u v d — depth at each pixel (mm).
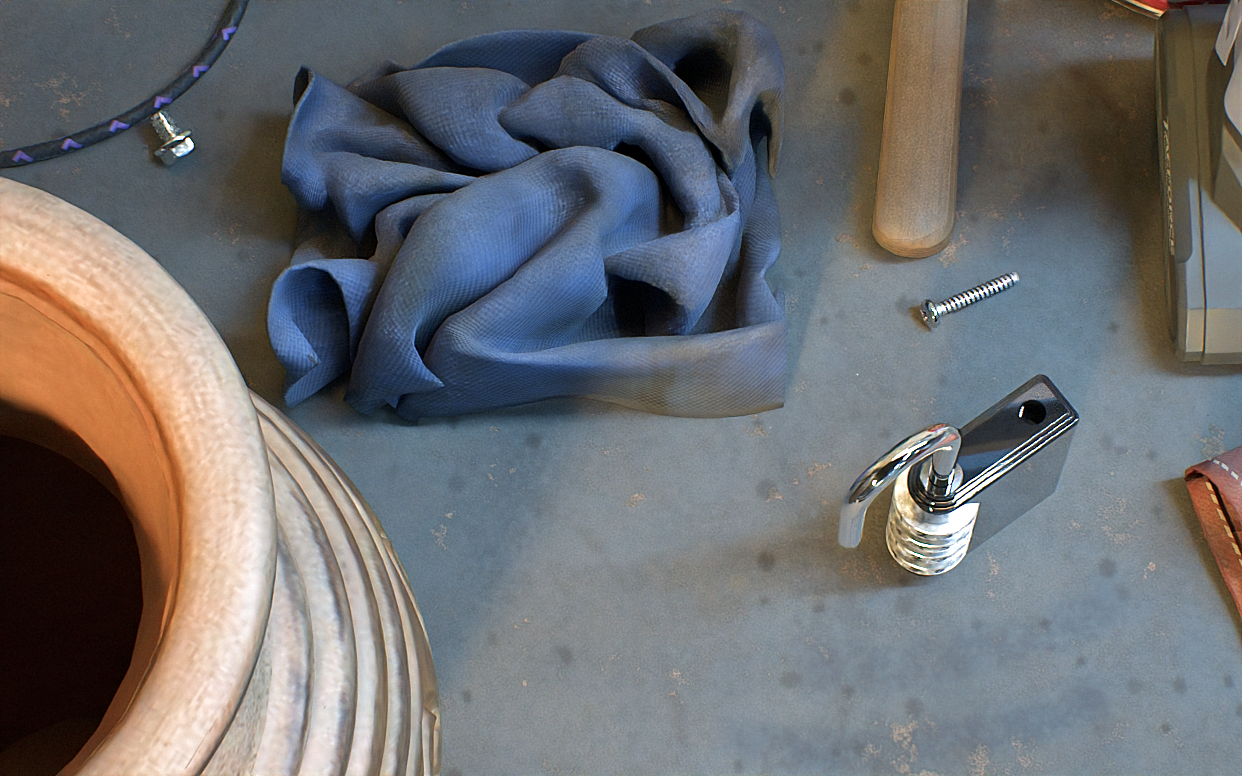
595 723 833
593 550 850
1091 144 889
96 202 886
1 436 733
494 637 842
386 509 854
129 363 571
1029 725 832
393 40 902
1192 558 847
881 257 878
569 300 825
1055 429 803
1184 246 849
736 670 838
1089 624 841
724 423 862
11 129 894
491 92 837
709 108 849
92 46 902
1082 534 850
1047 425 801
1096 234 879
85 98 897
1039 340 869
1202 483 844
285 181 845
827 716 833
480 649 841
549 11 905
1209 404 862
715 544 850
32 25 905
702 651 840
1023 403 805
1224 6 860
